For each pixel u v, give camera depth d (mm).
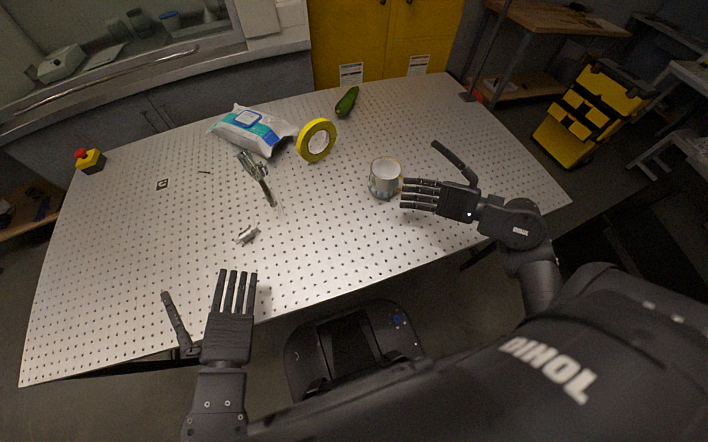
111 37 954
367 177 640
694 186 597
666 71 1426
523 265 396
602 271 148
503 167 675
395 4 989
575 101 1383
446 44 1262
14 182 1271
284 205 592
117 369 589
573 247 1249
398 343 778
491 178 652
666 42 1712
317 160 665
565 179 1672
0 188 1243
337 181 632
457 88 893
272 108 801
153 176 644
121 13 868
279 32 769
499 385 75
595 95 1300
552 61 2113
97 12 818
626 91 1129
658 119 2281
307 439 77
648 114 2318
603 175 1715
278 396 981
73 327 419
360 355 555
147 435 852
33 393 866
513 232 374
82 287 467
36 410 828
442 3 1042
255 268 509
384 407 81
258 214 578
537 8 1447
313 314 1175
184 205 591
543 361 77
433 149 701
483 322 1154
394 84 889
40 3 680
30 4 662
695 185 594
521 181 647
